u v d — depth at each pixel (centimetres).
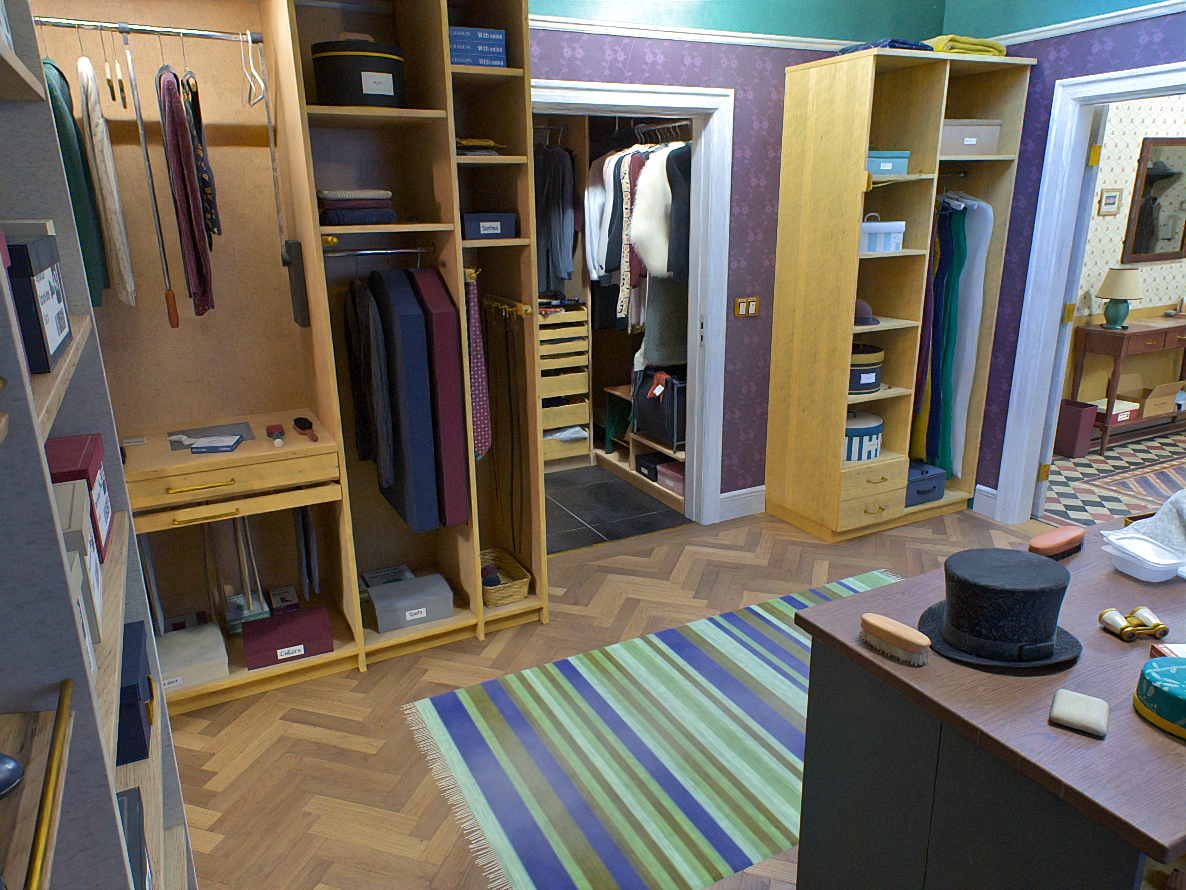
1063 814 121.1
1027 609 144.4
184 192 250.3
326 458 284.9
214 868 222.7
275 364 324.4
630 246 450.4
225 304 311.1
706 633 333.9
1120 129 519.5
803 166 396.8
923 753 143.3
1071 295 413.8
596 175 486.7
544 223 503.4
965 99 425.0
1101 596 171.0
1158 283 578.2
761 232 415.6
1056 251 398.2
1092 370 569.8
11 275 78.3
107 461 129.7
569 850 225.1
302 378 330.4
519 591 340.3
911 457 443.8
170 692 284.0
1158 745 125.8
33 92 106.1
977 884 137.2
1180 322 554.4
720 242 403.9
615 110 365.6
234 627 318.8
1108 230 539.3
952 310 431.4
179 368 309.4
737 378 431.8
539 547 336.3
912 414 440.9
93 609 91.9
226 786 253.1
